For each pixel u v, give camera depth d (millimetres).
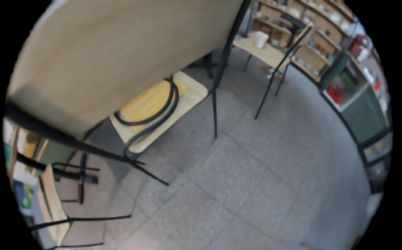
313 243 383
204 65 1166
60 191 543
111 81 104
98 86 95
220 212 629
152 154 781
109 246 438
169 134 847
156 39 101
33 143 240
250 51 607
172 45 126
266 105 983
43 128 51
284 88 1114
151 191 676
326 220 462
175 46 131
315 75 1141
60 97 60
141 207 624
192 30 124
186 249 511
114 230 517
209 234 564
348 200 463
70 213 477
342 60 552
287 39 1273
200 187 700
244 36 1744
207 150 802
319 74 1208
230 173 737
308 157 767
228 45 260
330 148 795
